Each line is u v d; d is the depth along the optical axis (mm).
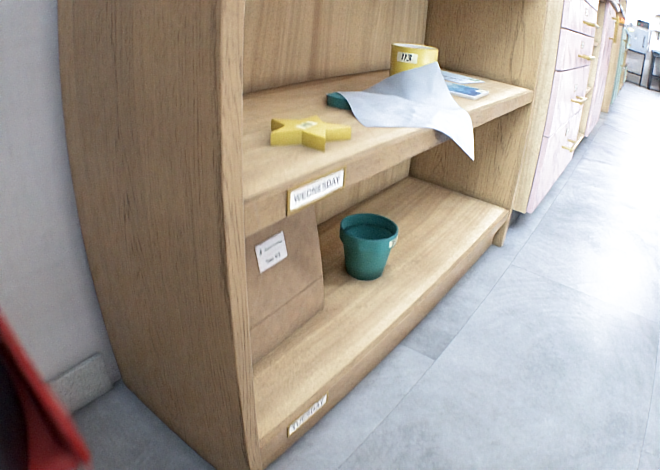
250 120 608
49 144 527
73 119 497
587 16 1269
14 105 463
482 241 1077
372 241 831
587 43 1405
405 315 808
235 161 352
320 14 835
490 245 1294
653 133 3158
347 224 913
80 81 454
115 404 707
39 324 590
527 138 1143
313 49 858
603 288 1120
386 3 994
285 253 691
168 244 437
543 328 970
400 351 896
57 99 514
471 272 1164
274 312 692
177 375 554
